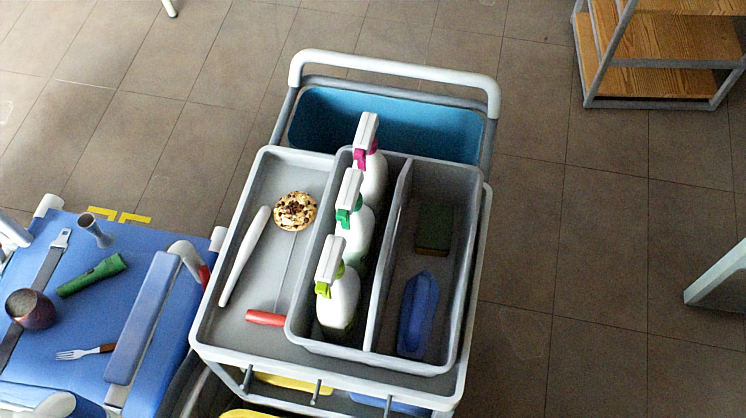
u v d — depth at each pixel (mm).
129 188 2238
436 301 1053
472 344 1932
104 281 1498
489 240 2108
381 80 2465
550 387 1863
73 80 2496
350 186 889
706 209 2151
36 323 1382
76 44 2593
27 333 1435
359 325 1071
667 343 1922
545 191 2199
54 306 1434
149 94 2452
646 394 1847
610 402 1838
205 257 1519
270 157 1242
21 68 2533
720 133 2308
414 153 1456
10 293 1483
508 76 2463
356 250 992
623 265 2053
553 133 2323
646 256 2068
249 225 1176
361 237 979
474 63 2500
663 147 2282
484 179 1187
